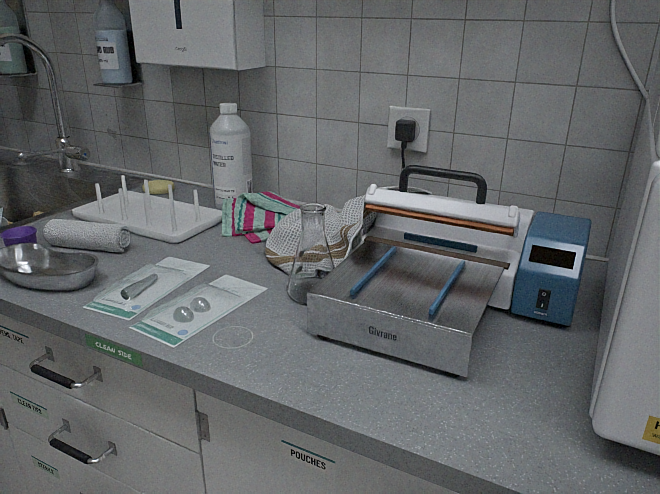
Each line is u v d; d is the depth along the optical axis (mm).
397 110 1067
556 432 588
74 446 966
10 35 1271
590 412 579
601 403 523
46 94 1544
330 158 1186
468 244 856
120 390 832
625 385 502
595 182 954
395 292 725
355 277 764
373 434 583
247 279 912
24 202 1550
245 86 1223
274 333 762
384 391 648
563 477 531
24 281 860
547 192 998
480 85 987
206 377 674
